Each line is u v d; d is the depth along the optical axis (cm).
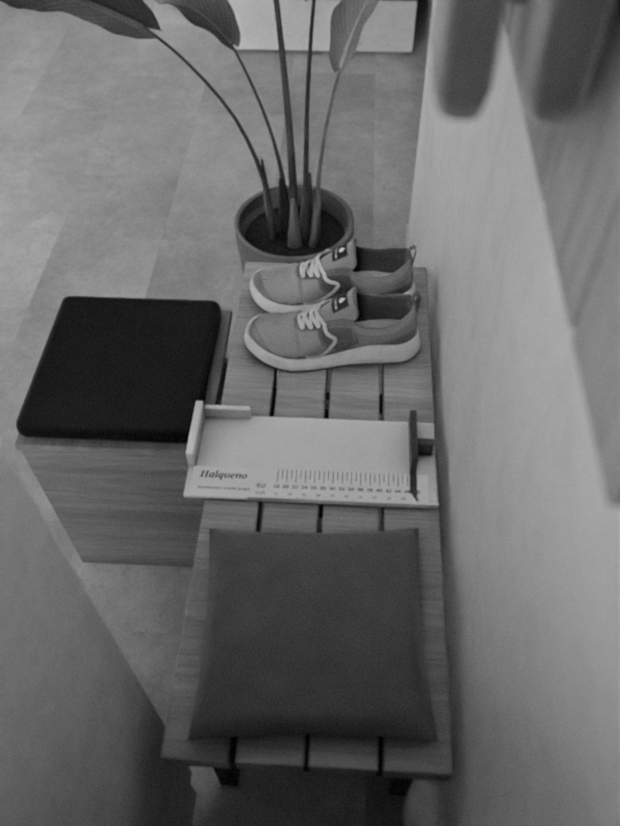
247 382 119.9
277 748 85.7
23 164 235.8
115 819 77.6
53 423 114.7
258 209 182.5
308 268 125.9
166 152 239.2
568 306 44.8
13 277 203.0
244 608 89.4
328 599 89.3
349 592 89.9
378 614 88.4
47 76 269.5
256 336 119.8
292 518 104.4
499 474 72.8
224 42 152.7
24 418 115.2
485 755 74.4
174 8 302.2
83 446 116.6
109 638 73.9
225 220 217.4
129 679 81.6
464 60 36.9
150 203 222.8
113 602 144.8
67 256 208.2
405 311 121.1
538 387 59.3
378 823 120.9
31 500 53.9
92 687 68.7
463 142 106.1
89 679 67.8
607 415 37.4
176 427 114.0
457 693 92.9
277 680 84.1
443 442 115.2
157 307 130.0
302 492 106.1
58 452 119.3
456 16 35.5
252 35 273.7
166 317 128.5
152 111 254.4
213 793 123.9
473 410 89.1
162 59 276.5
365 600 89.4
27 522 53.1
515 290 68.9
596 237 40.1
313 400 117.5
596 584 44.1
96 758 70.6
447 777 84.8
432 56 40.2
